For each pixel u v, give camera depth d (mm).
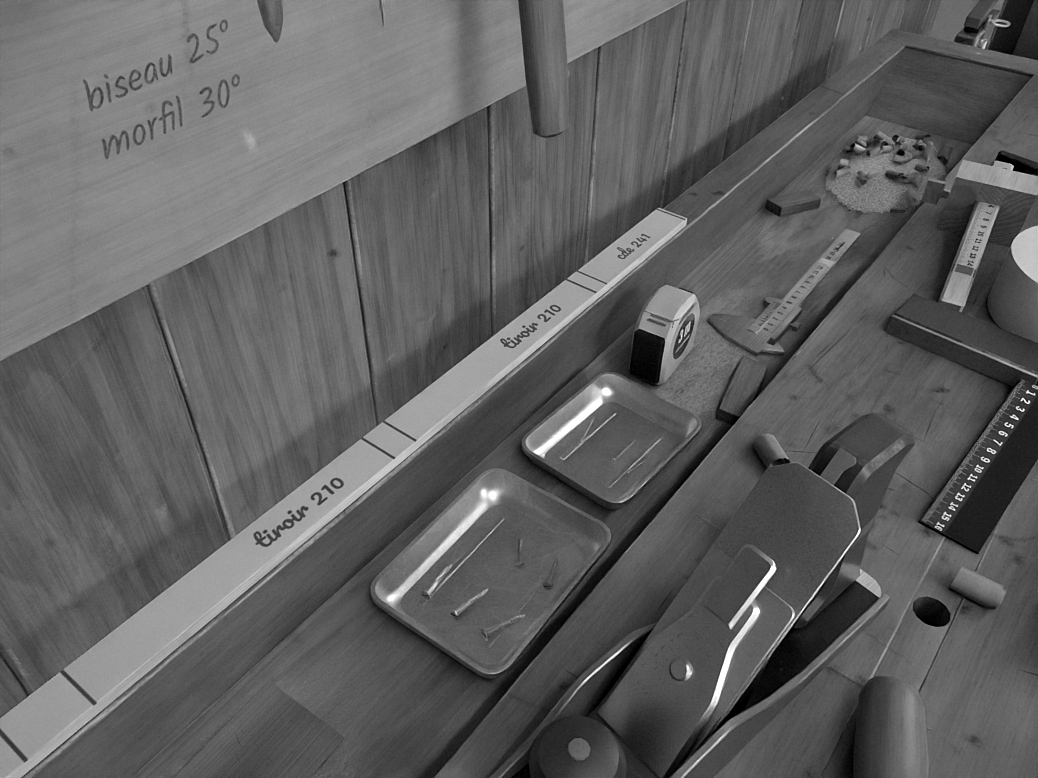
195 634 475
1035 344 636
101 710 442
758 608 396
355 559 570
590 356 735
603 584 501
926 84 1089
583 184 799
